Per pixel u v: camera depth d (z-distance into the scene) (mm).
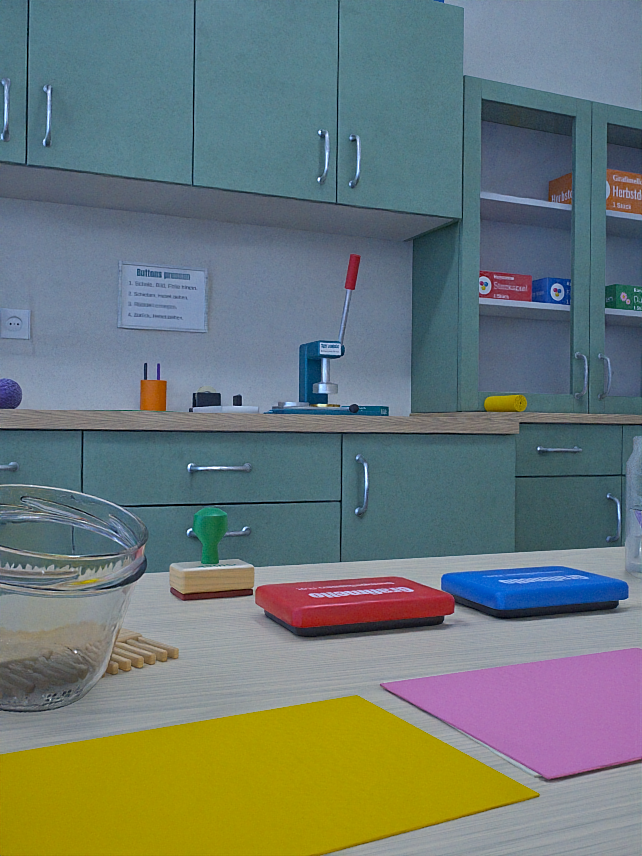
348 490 2019
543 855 219
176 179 2128
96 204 2340
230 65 2183
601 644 435
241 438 1914
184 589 530
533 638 446
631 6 3127
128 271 2401
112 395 2392
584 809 245
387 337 2733
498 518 2186
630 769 275
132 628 457
